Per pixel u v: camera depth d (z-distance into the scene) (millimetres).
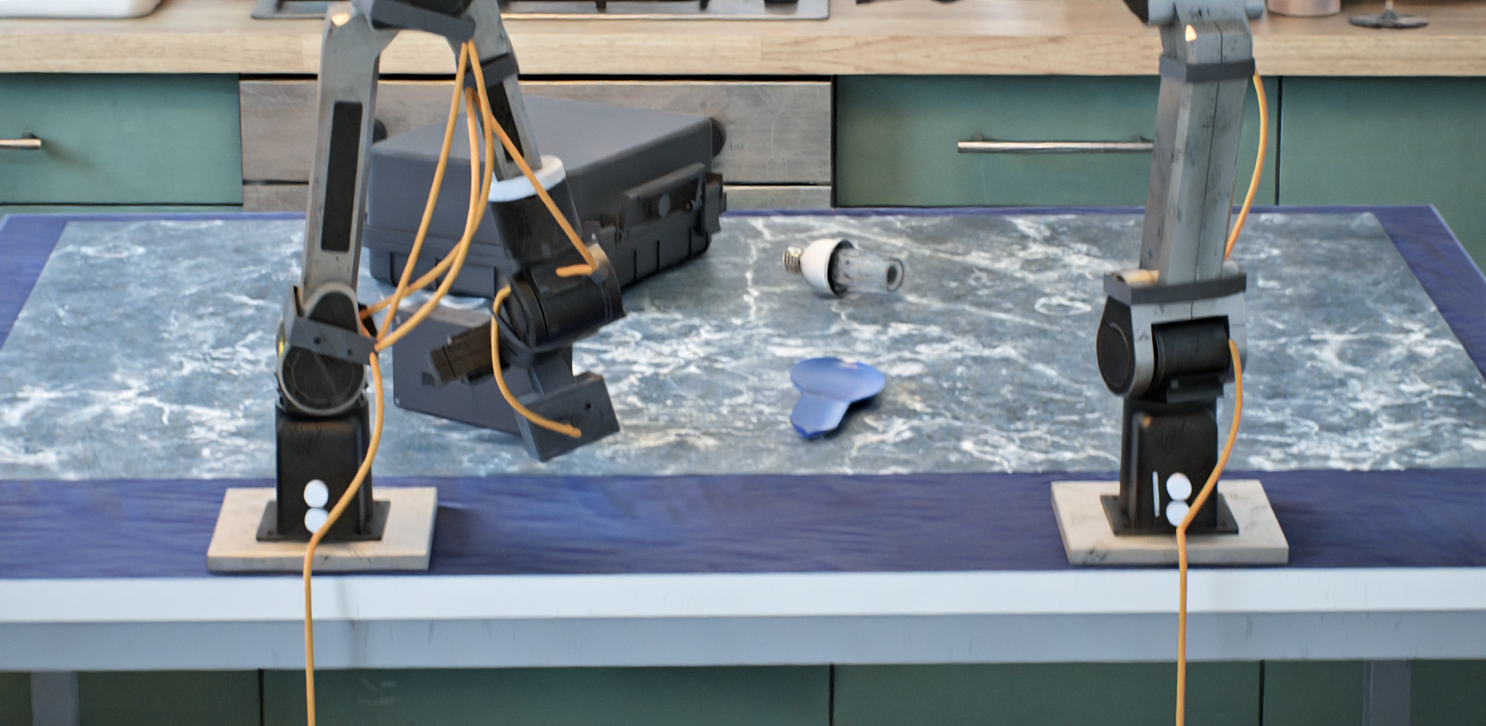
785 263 3886
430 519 3205
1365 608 3144
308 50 4460
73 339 3737
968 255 4007
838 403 3512
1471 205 4515
